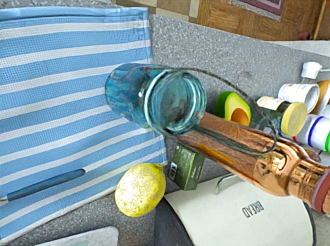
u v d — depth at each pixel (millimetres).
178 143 421
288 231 471
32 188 283
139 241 444
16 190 278
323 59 655
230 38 424
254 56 478
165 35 345
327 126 498
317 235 767
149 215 439
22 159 282
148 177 333
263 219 452
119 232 408
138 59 331
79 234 345
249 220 436
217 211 424
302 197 225
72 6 265
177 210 403
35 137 283
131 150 370
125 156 367
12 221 296
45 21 254
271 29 1899
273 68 529
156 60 349
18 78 254
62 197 326
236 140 280
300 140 551
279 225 464
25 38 248
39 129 283
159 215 429
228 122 316
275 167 235
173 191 458
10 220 295
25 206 301
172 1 1318
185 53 376
